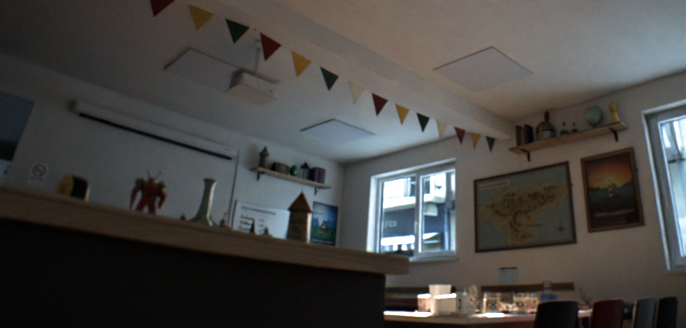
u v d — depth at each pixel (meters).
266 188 5.592
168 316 0.781
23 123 5.765
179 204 4.749
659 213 3.634
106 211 0.723
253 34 3.174
